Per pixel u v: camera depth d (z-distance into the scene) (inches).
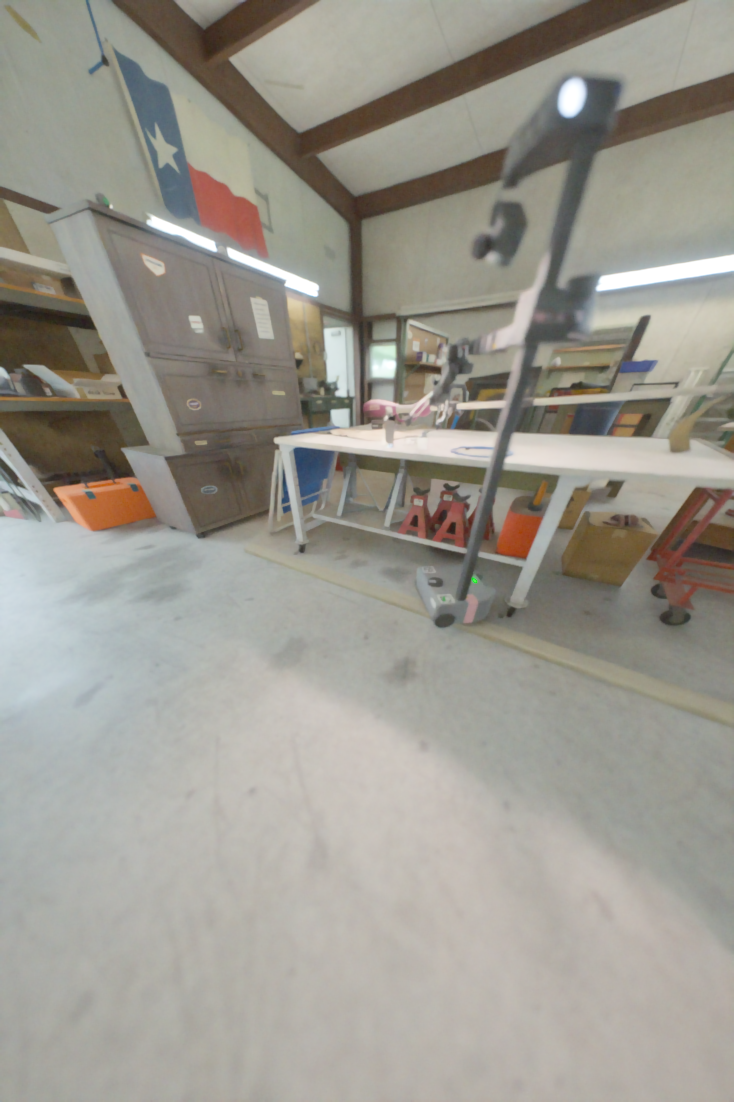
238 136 143.46
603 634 54.14
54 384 93.77
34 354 106.45
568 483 41.88
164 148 122.31
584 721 39.93
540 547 48.36
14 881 27.54
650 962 24.00
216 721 39.42
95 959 23.94
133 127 116.67
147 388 69.32
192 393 72.86
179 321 66.90
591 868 28.13
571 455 47.36
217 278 70.63
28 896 26.76
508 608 56.99
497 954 24.02
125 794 32.73
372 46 121.74
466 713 40.51
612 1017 22.02
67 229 57.25
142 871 27.79
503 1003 22.31
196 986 22.84
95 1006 22.30
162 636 52.82
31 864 28.41
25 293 78.97
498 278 189.91
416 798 32.21
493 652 50.00
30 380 84.56
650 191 151.69
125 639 52.21
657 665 48.28
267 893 26.51
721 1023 22.02
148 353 64.32
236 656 48.86
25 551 79.10
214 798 32.25
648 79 129.58
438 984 22.87
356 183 187.88
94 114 108.88
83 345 114.93
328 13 113.36
